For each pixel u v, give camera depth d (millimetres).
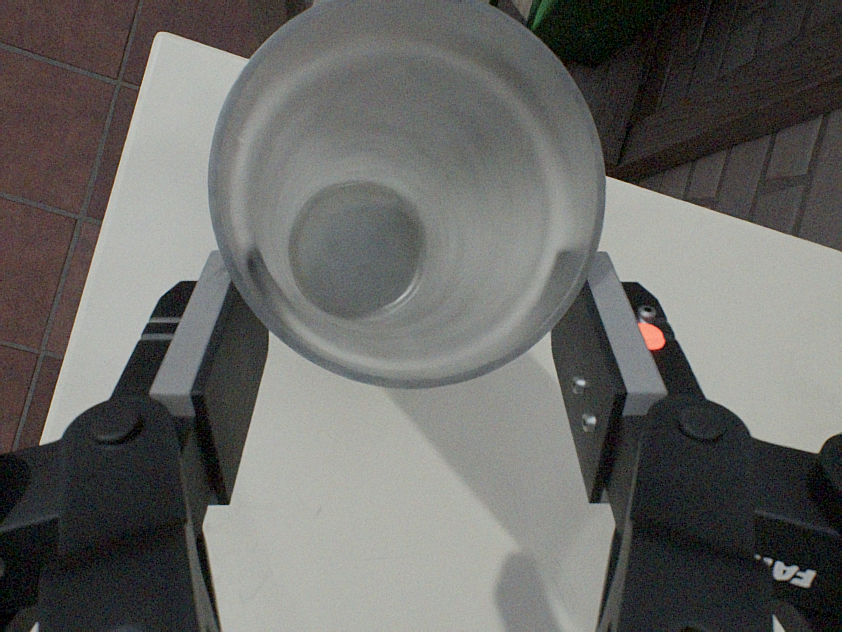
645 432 82
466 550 264
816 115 636
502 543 266
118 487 75
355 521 257
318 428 254
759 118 675
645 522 72
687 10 1007
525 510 267
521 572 267
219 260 112
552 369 266
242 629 252
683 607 59
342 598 257
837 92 583
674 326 273
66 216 1035
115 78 1038
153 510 72
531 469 266
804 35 614
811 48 598
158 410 84
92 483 75
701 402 86
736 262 276
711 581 61
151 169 242
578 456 109
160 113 242
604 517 271
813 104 616
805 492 82
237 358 105
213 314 101
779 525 79
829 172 607
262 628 253
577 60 926
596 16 787
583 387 105
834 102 602
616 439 94
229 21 1059
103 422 80
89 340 241
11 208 1023
